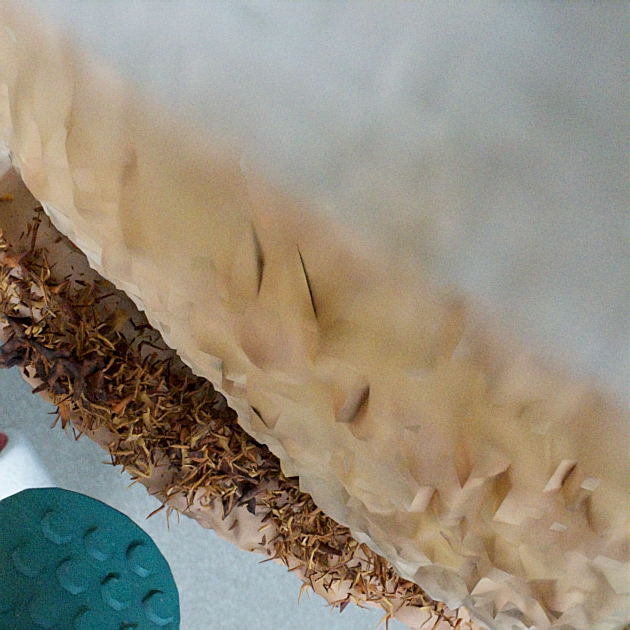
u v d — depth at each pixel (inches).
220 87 3.37
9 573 5.19
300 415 4.02
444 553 4.13
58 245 5.68
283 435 4.18
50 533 5.36
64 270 5.65
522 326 3.22
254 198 3.48
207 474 5.53
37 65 3.76
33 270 5.50
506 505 3.64
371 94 3.14
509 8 2.96
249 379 4.05
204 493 5.57
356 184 3.28
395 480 3.97
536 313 3.18
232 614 32.85
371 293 3.43
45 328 5.56
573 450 3.37
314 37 3.15
